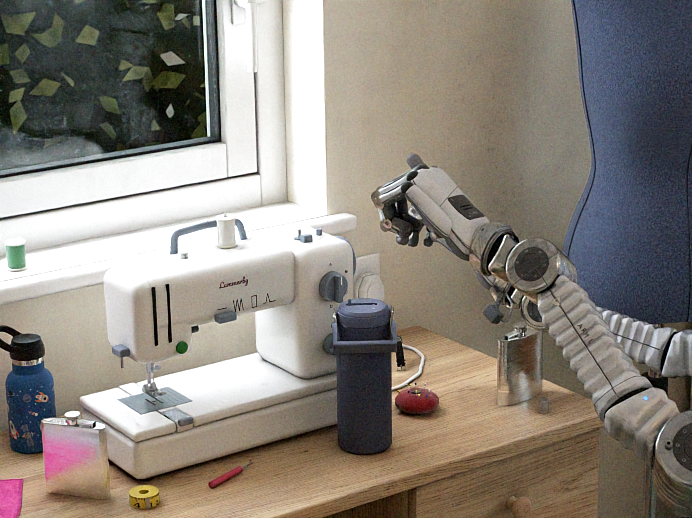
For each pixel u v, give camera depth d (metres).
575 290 1.876
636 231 2.770
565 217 3.147
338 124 2.788
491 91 2.968
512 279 1.905
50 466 2.296
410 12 2.821
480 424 2.523
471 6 2.896
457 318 3.047
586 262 2.807
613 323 2.391
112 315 2.358
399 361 2.741
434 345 2.859
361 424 2.402
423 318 2.999
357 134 2.816
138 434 2.304
